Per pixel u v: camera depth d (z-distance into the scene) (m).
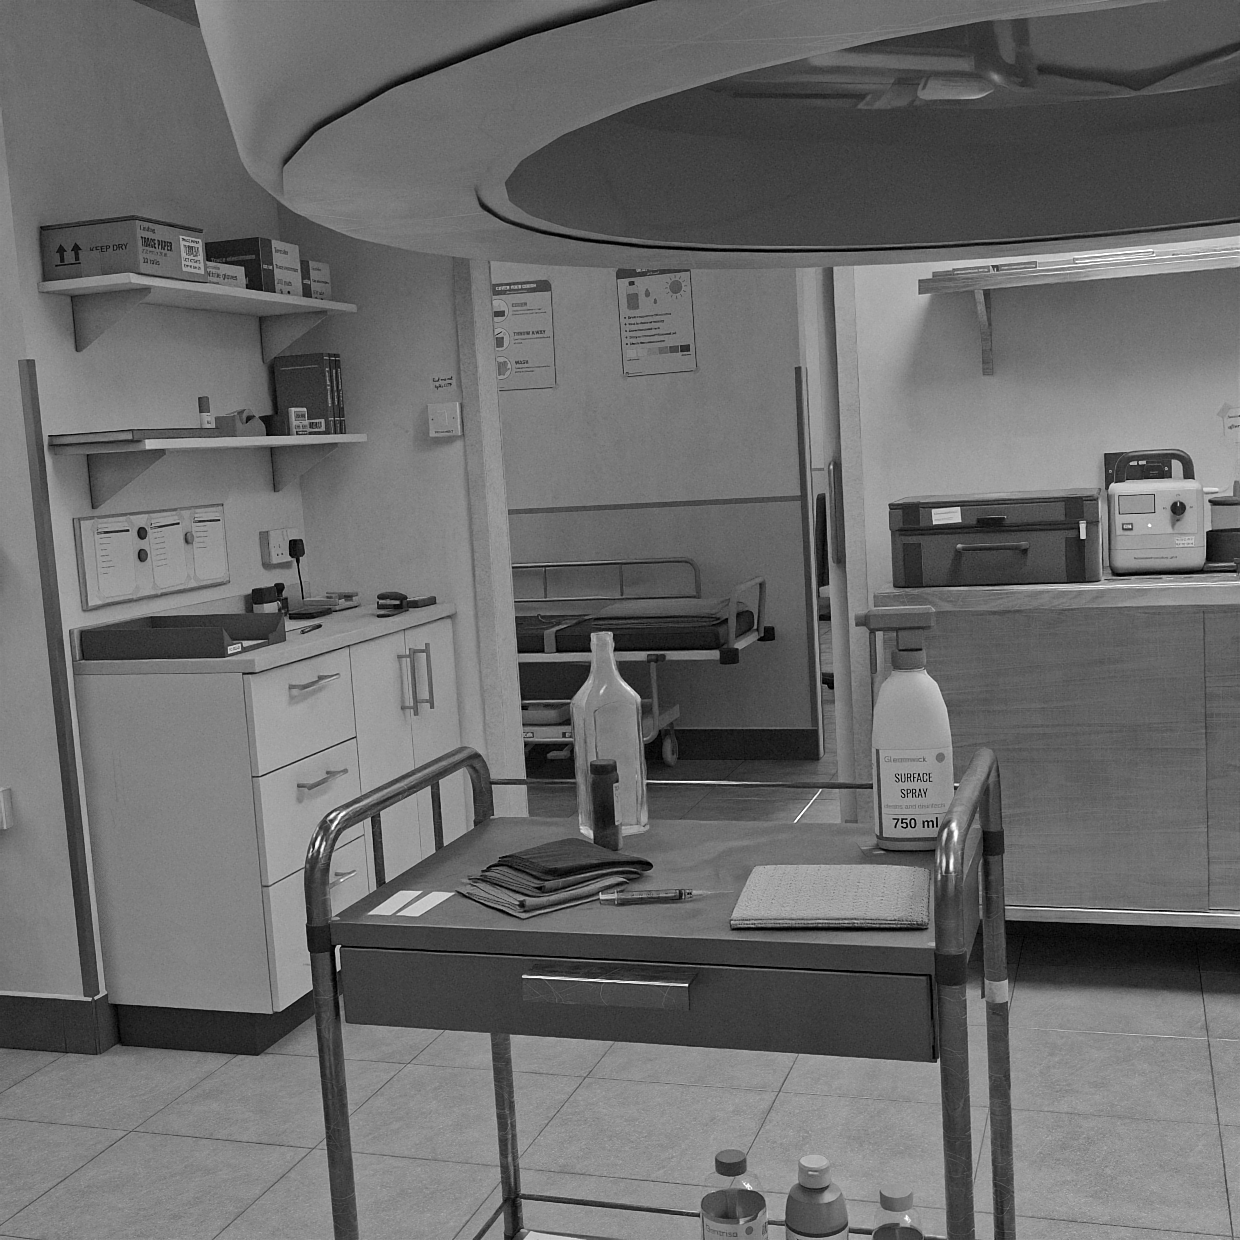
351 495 4.205
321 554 4.256
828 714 6.907
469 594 4.133
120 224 3.183
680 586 6.037
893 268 3.684
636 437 6.017
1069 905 3.332
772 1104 2.916
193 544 3.733
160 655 3.261
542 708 5.885
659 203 0.199
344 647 3.568
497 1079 1.952
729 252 0.212
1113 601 3.190
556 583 6.197
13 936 3.407
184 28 3.772
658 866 1.652
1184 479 3.353
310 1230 2.543
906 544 3.370
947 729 1.638
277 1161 2.803
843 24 0.097
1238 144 0.210
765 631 5.838
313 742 3.424
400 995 1.513
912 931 1.388
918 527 3.357
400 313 4.093
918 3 0.093
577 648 5.514
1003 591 3.257
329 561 4.251
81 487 3.363
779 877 1.549
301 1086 3.134
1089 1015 3.252
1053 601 3.227
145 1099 3.116
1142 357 3.537
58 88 3.320
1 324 3.215
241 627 3.483
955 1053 1.338
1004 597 3.257
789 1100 2.927
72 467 3.336
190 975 3.325
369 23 0.102
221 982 3.302
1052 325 3.588
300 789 3.367
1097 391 3.576
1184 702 3.206
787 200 0.213
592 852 1.635
